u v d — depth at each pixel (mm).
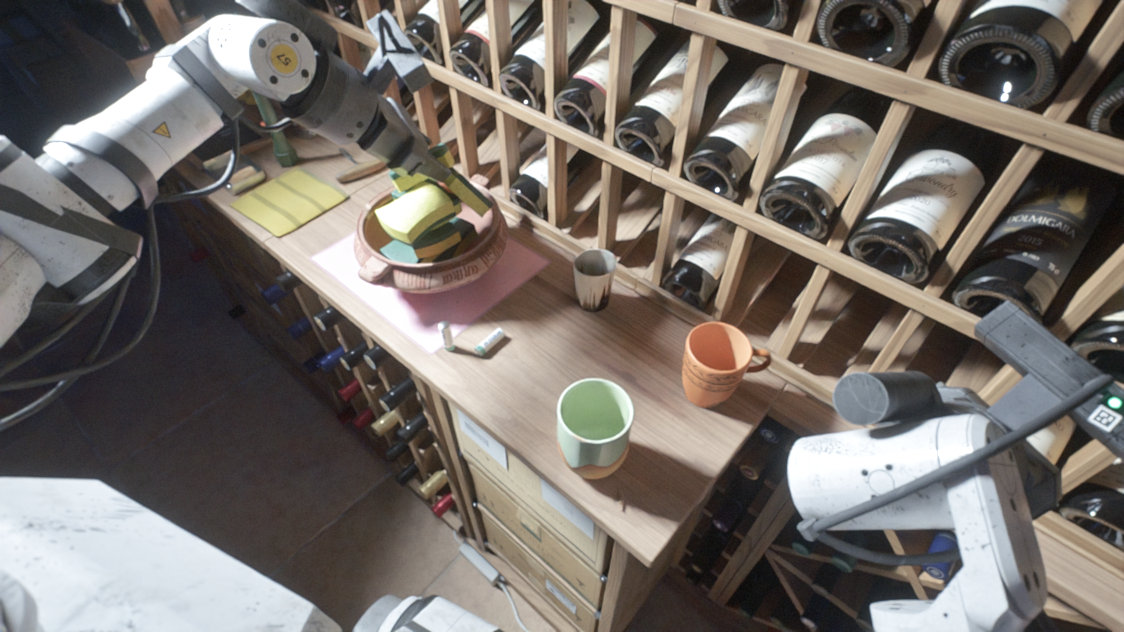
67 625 237
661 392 765
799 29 522
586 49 818
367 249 801
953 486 324
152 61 1120
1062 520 632
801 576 998
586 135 775
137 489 1576
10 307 438
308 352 1420
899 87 487
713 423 735
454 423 929
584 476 657
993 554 304
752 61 766
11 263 446
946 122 601
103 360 529
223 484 1587
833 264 630
